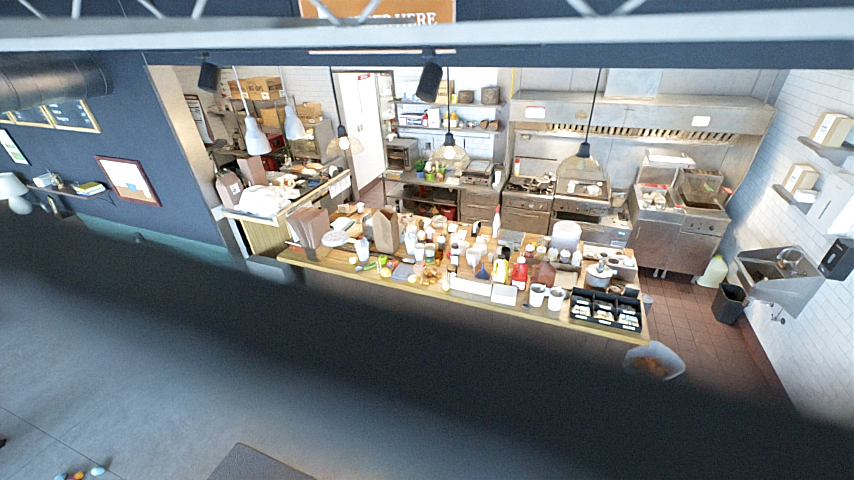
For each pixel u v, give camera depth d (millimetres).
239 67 5611
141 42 974
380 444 58
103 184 3152
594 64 1363
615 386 61
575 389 61
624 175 4372
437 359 68
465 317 77
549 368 65
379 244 2873
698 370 64
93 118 2674
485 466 51
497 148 4794
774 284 2648
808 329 2594
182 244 107
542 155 4605
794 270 2724
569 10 1303
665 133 3838
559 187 4270
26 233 116
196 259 100
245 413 75
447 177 4697
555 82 4125
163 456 2584
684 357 67
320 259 2847
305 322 77
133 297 86
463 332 73
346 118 5594
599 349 68
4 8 2399
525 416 57
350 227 3180
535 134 4497
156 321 79
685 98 3566
